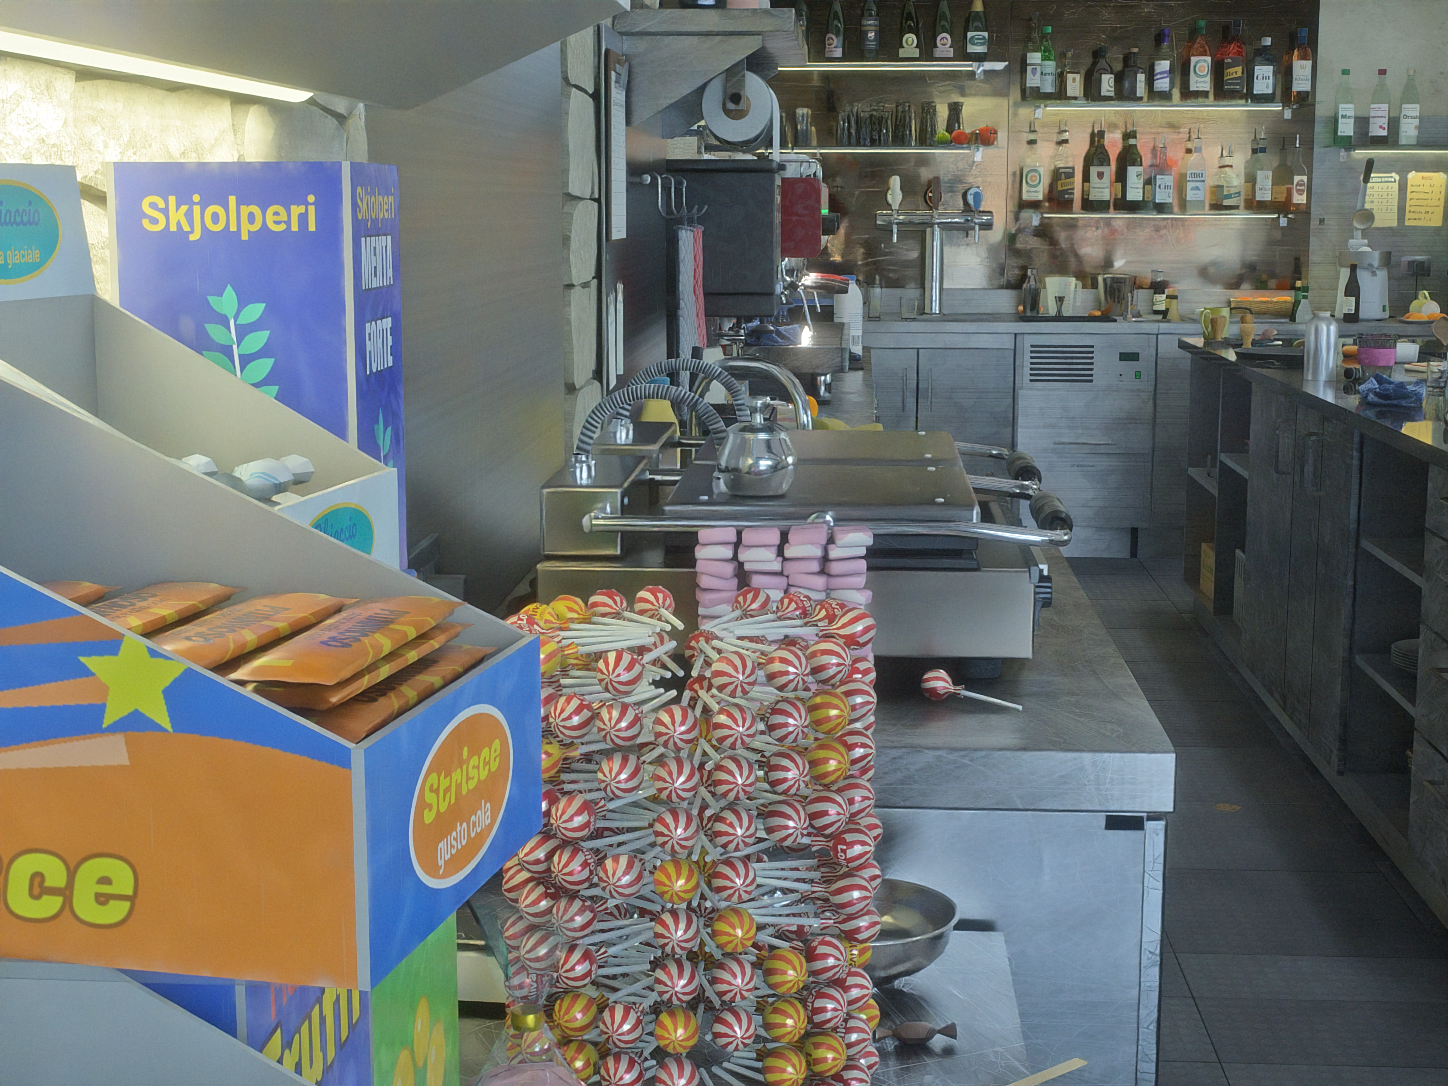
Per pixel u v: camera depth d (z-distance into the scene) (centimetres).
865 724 117.4
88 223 90.5
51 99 85.0
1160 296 841.8
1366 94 835.1
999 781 146.3
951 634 164.6
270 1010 66.3
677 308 312.0
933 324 795.8
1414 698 416.3
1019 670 170.4
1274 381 528.5
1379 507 452.5
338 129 130.5
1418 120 820.9
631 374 295.4
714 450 200.8
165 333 78.1
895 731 150.7
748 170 351.3
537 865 110.9
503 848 54.6
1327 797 485.1
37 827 47.1
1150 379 796.2
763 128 298.9
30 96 82.7
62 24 66.0
